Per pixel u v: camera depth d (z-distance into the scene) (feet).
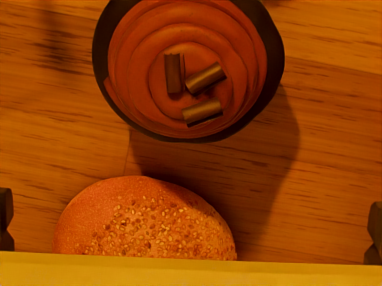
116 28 0.950
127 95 0.948
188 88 0.899
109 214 1.122
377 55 1.099
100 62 0.981
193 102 0.914
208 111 0.906
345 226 1.220
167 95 0.915
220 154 1.171
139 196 1.128
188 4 0.914
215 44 0.909
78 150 1.173
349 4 1.068
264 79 0.980
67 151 1.174
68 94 1.135
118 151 1.172
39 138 1.166
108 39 0.965
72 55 1.109
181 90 0.905
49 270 0.304
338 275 0.310
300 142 1.159
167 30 0.905
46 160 1.182
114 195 1.132
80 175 1.191
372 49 1.095
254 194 1.199
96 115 1.148
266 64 0.971
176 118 0.930
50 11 1.081
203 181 1.191
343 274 0.311
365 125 1.145
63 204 1.214
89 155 1.176
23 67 1.118
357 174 1.180
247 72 0.937
